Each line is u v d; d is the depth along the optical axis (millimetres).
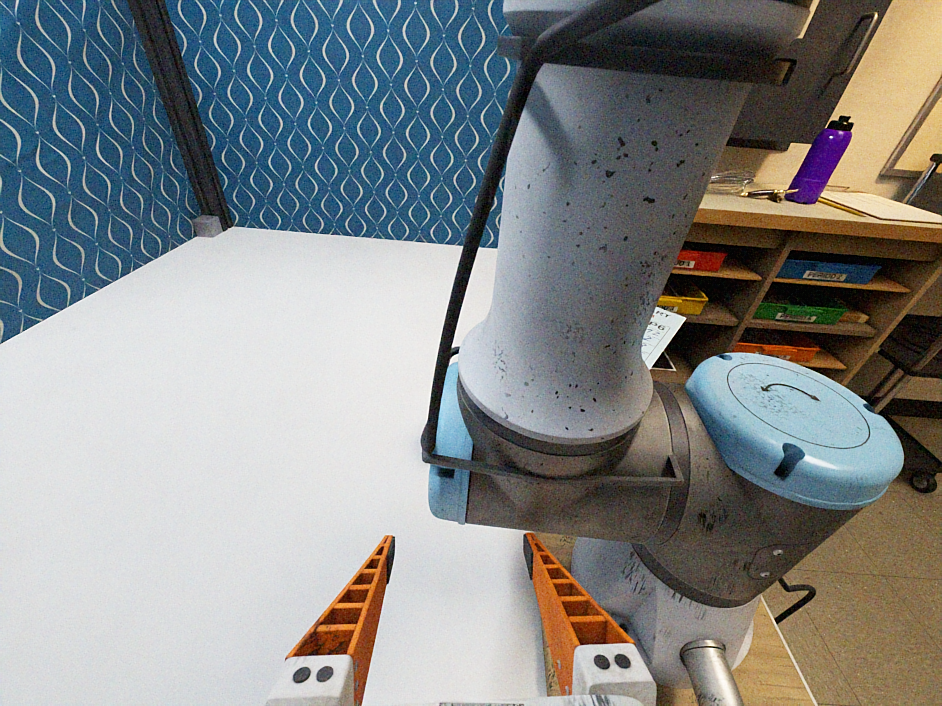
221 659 262
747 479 171
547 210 112
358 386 492
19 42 503
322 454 404
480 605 300
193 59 718
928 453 1393
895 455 163
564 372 141
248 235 867
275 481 374
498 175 98
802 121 954
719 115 94
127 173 668
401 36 686
